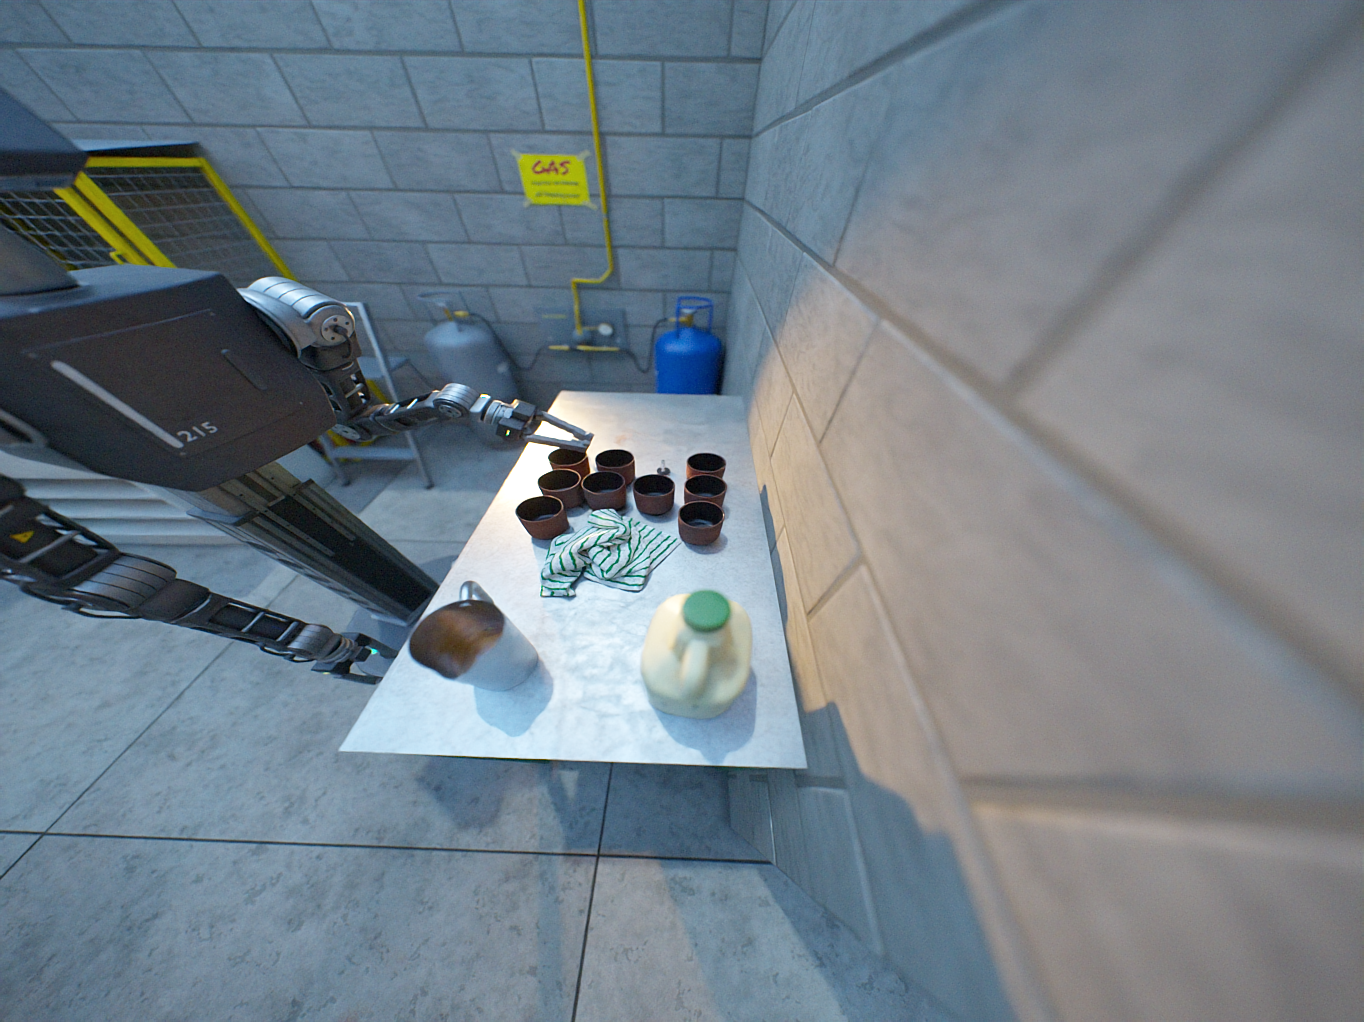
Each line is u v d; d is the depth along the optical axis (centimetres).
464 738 48.9
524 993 81.4
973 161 24.3
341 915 89.3
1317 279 10.7
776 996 81.6
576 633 60.1
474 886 93.2
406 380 228.3
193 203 158.2
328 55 124.0
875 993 82.2
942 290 26.6
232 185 153.0
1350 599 9.9
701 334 176.3
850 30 46.8
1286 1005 10.4
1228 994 11.5
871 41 40.2
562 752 48.0
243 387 52.5
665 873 95.5
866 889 32.3
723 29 117.1
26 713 120.2
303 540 84.6
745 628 44.4
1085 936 15.4
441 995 81.0
